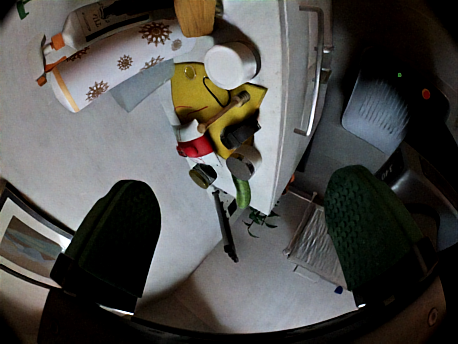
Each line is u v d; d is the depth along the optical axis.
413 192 0.125
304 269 1.013
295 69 0.210
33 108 0.162
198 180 0.523
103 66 0.126
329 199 0.069
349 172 0.052
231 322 0.907
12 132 0.127
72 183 0.313
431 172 0.105
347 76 0.615
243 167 0.307
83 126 0.295
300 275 1.033
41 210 0.237
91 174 0.358
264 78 0.198
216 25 0.162
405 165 0.131
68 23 0.090
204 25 0.142
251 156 0.307
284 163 0.381
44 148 0.219
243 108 0.263
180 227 0.823
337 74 0.650
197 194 0.830
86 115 0.290
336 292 0.844
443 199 0.075
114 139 0.384
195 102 0.334
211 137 0.397
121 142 0.406
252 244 1.345
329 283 0.947
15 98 0.107
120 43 0.128
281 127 0.252
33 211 0.205
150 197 0.076
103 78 0.136
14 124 0.127
